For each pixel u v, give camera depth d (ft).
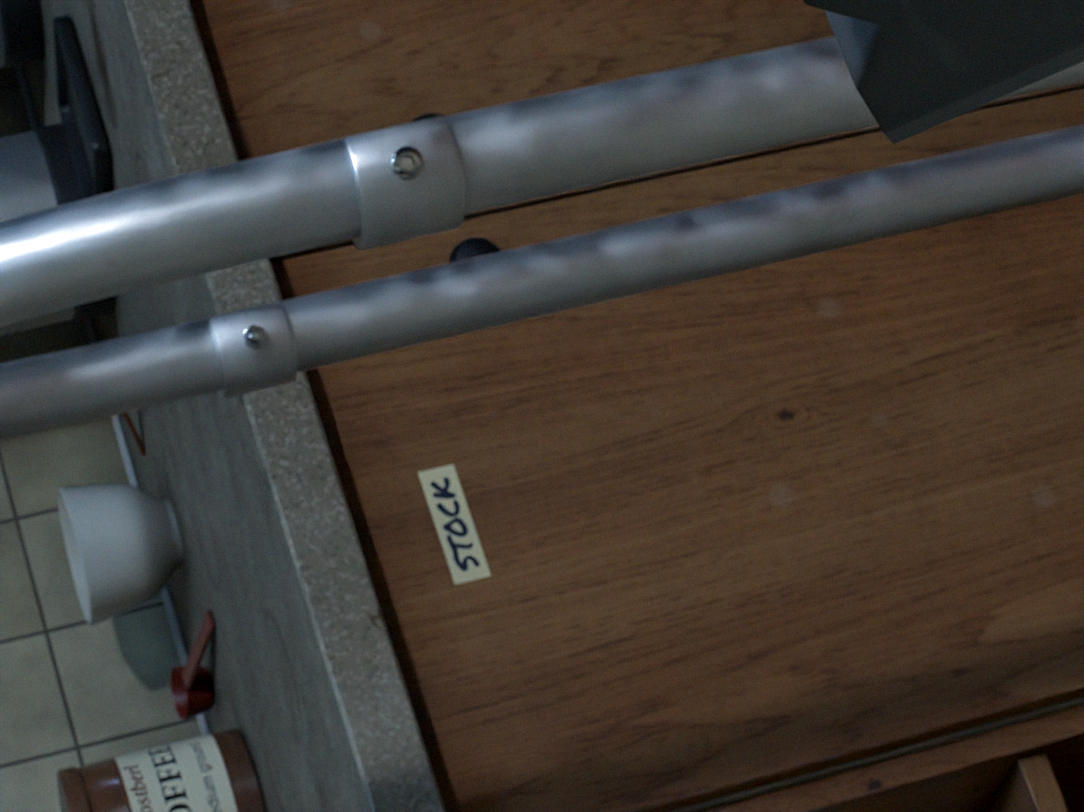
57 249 3.077
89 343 8.119
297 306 4.387
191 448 6.721
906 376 6.148
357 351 4.413
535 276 4.453
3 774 7.516
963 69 0.293
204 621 7.044
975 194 4.627
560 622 5.806
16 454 7.939
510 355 6.070
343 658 5.578
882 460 6.050
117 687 7.662
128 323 7.352
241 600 6.483
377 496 5.889
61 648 7.694
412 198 3.131
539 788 5.640
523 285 4.449
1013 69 0.295
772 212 4.548
